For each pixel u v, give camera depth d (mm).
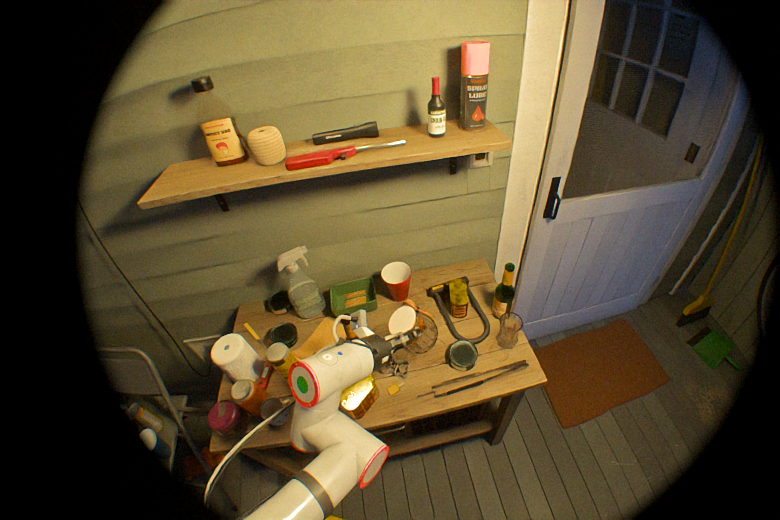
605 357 1608
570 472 1210
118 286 923
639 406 1393
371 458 459
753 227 1397
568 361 1611
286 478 1233
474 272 1146
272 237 951
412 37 684
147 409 936
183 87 634
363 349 580
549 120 897
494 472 1240
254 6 577
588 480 1174
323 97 725
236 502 1128
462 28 694
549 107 870
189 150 723
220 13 566
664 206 1251
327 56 677
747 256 1456
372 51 692
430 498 1222
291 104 717
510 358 882
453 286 997
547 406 1445
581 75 794
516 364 858
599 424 1353
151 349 1153
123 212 769
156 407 1040
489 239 1168
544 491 1163
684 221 1352
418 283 1117
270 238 952
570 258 1321
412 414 775
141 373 897
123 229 804
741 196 1424
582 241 1265
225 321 1140
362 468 450
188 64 603
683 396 1394
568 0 689
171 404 938
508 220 1121
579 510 1085
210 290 1021
